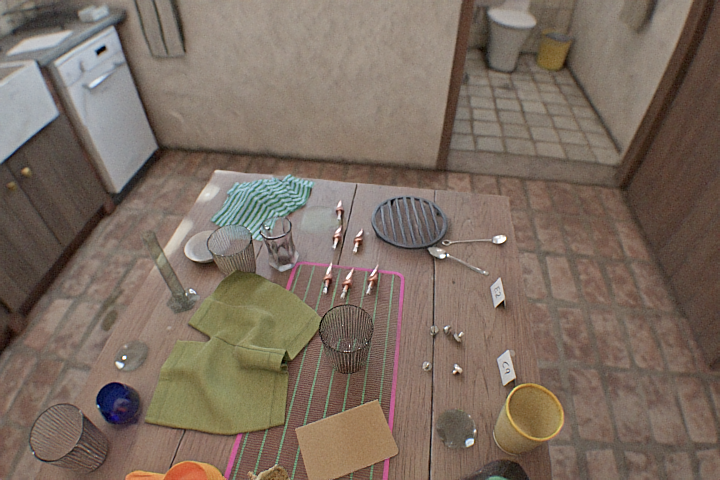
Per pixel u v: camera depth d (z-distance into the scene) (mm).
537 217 2058
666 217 1778
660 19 2054
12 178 1422
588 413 1325
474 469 557
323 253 865
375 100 2095
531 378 658
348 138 2288
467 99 3016
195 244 869
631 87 2392
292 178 1047
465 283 805
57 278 1764
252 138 2389
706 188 1513
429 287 798
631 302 1661
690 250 1592
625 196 2155
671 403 1328
